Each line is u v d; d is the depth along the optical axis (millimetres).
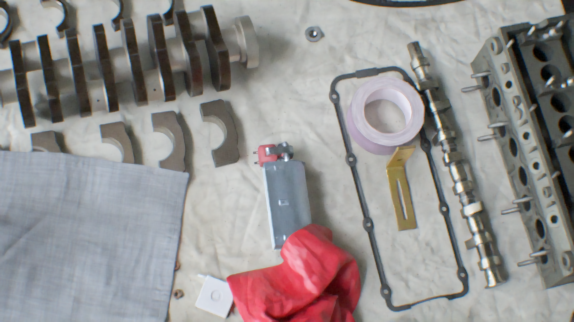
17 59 1705
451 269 1780
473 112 1872
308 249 1667
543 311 1776
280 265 1724
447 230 1796
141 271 1715
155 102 1810
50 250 1685
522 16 1943
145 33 1846
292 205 1717
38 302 1679
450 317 1754
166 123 1777
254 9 1884
